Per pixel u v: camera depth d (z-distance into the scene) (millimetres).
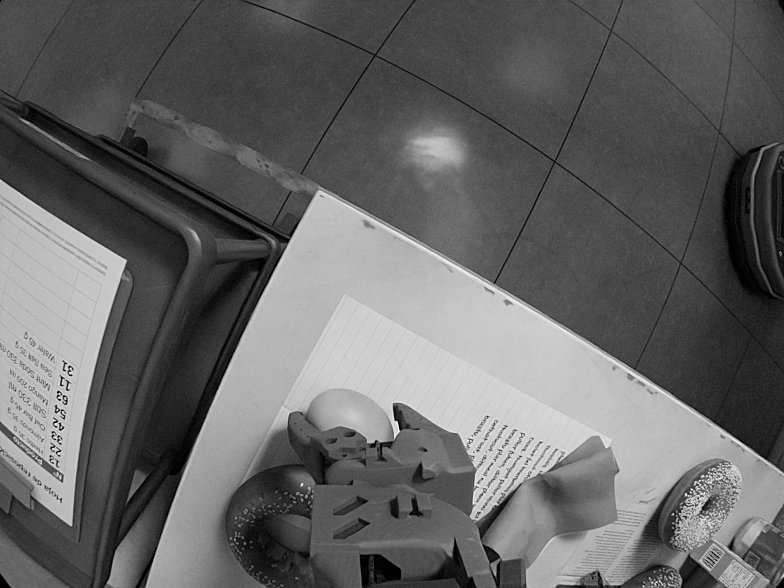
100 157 589
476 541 138
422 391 284
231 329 639
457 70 1150
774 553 267
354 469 172
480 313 284
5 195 266
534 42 1165
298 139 1124
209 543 279
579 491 288
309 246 269
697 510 284
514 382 291
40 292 280
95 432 300
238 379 271
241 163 1112
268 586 257
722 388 1364
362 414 243
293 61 1100
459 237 1192
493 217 1197
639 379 303
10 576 246
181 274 300
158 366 283
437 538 138
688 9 1215
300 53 1099
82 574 305
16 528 283
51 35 971
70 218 283
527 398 293
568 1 1163
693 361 1327
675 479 321
